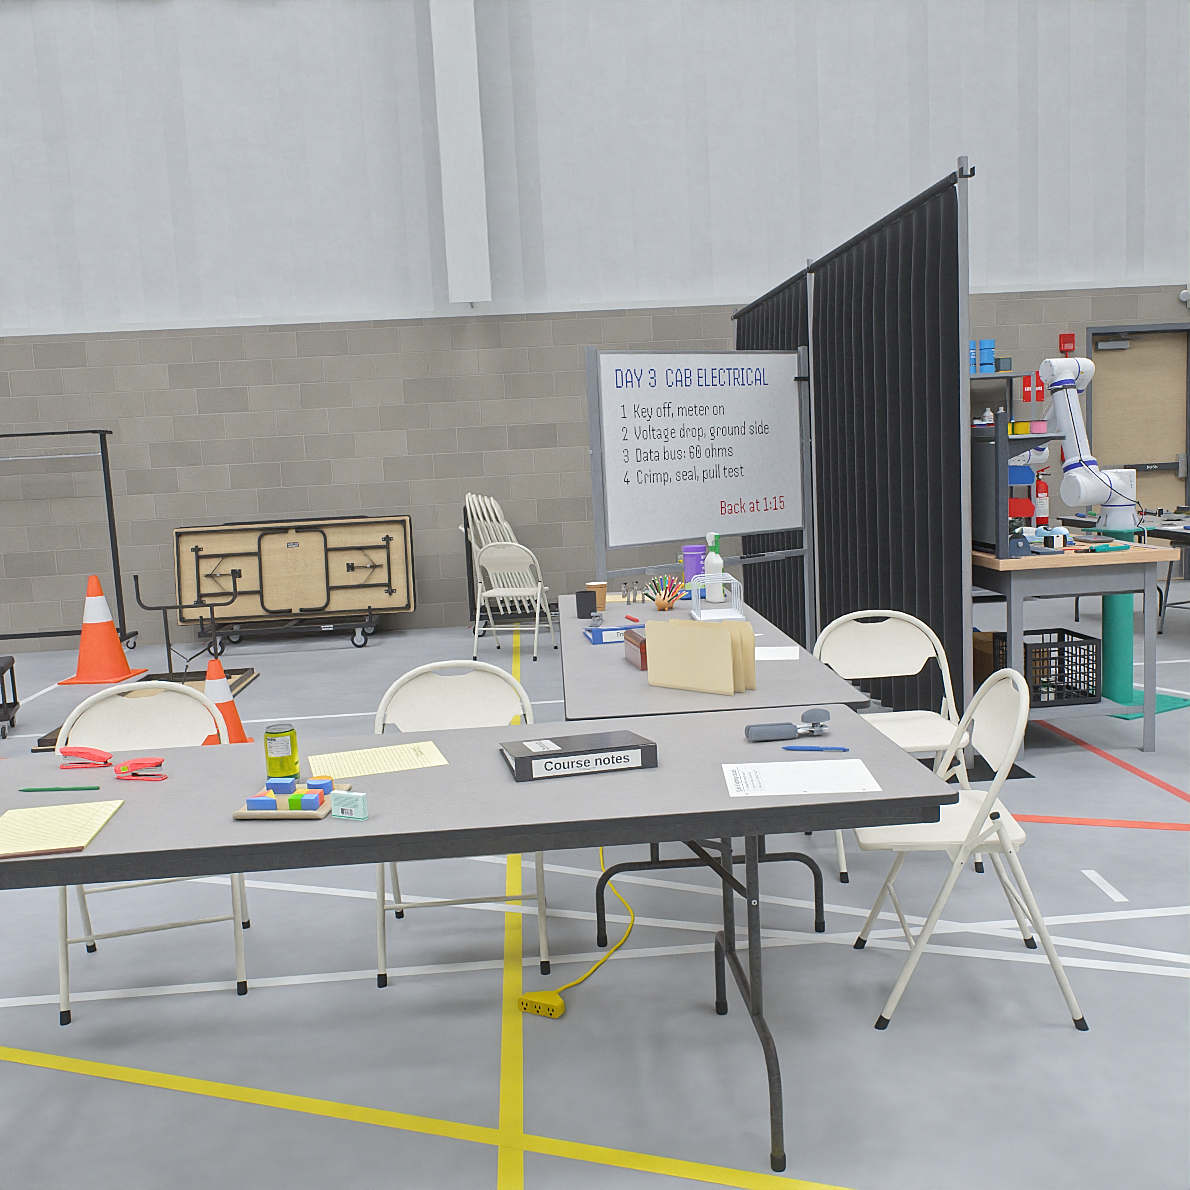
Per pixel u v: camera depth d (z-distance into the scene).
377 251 9.197
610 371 5.186
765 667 3.308
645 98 9.160
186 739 3.250
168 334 9.021
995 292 9.421
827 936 3.216
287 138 9.038
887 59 9.241
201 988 3.095
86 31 8.813
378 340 9.135
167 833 2.071
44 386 9.006
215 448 9.151
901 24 9.215
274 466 9.199
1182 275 9.647
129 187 9.006
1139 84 9.430
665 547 9.491
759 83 9.203
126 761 2.454
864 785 2.141
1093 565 4.742
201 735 3.256
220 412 9.120
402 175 9.139
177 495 9.175
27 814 2.214
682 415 5.414
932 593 4.981
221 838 2.028
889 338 5.355
